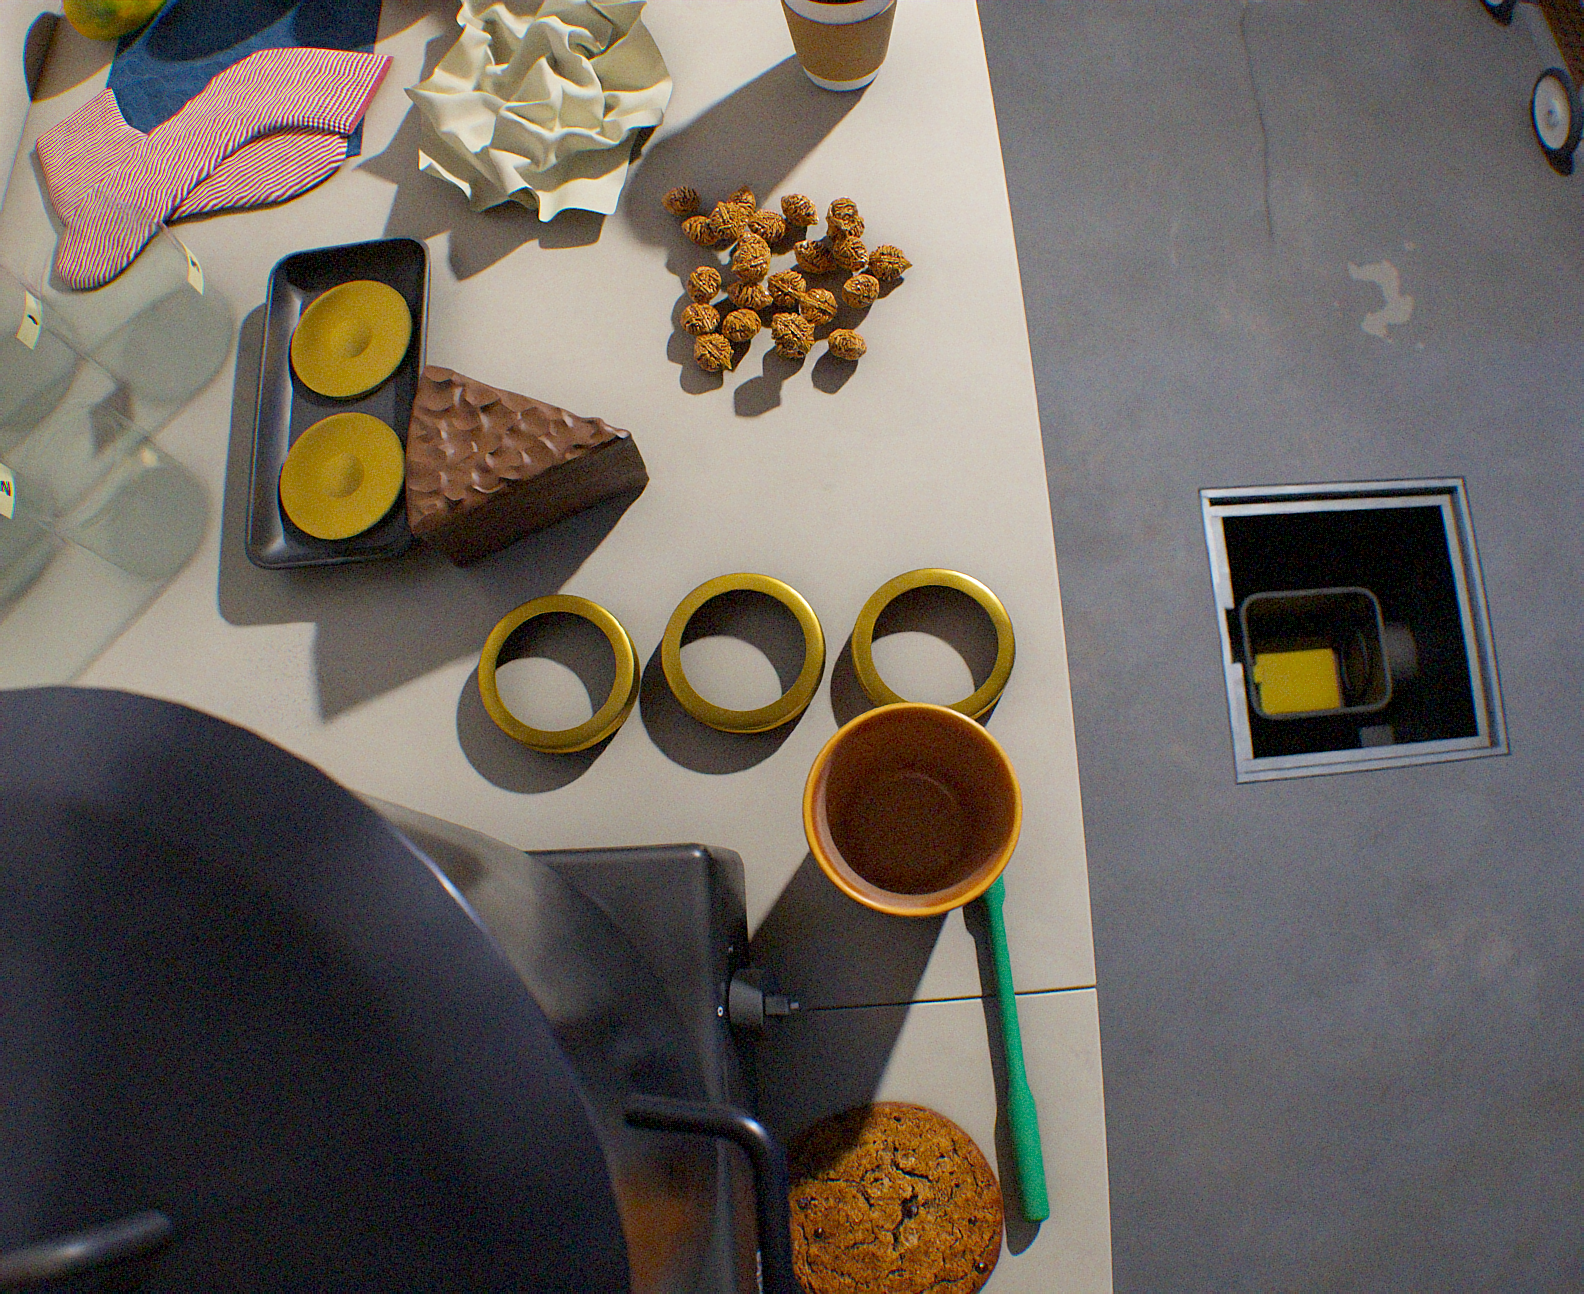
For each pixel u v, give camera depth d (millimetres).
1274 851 1446
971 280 660
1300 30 1708
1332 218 1632
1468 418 1560
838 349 638
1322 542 1750
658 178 681
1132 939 1431
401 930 280
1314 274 1612
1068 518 1546
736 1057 533
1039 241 1633
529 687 619
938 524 630
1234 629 1711
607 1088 328
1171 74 1692
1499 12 1678
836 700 613
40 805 283
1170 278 1616
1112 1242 1351
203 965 272
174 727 295
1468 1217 1330
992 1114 566
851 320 657
